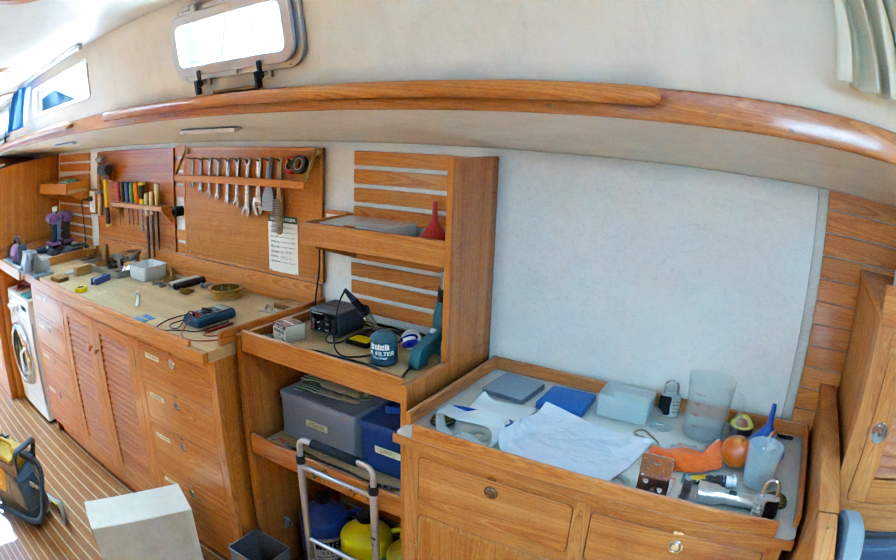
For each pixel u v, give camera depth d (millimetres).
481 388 1661
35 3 875
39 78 2059
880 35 578
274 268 2192
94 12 1280
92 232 2975
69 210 3107
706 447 1343
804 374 1349
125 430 2203
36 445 2590
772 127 846
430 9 1072
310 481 2143
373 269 1963
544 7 965
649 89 896
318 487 2188
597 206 1549
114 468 2377
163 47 1502
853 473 946
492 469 1281
